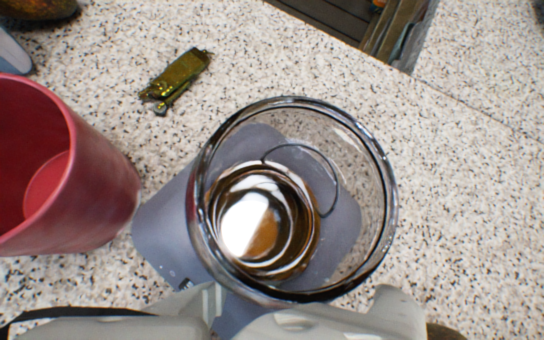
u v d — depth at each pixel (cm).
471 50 30.9
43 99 14.2
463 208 24.6
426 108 27.5
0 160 17.1
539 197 26.1
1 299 17.9
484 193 25.4
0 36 19.1
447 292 22.1
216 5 27.8
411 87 28.0
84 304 18.4
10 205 18.3
